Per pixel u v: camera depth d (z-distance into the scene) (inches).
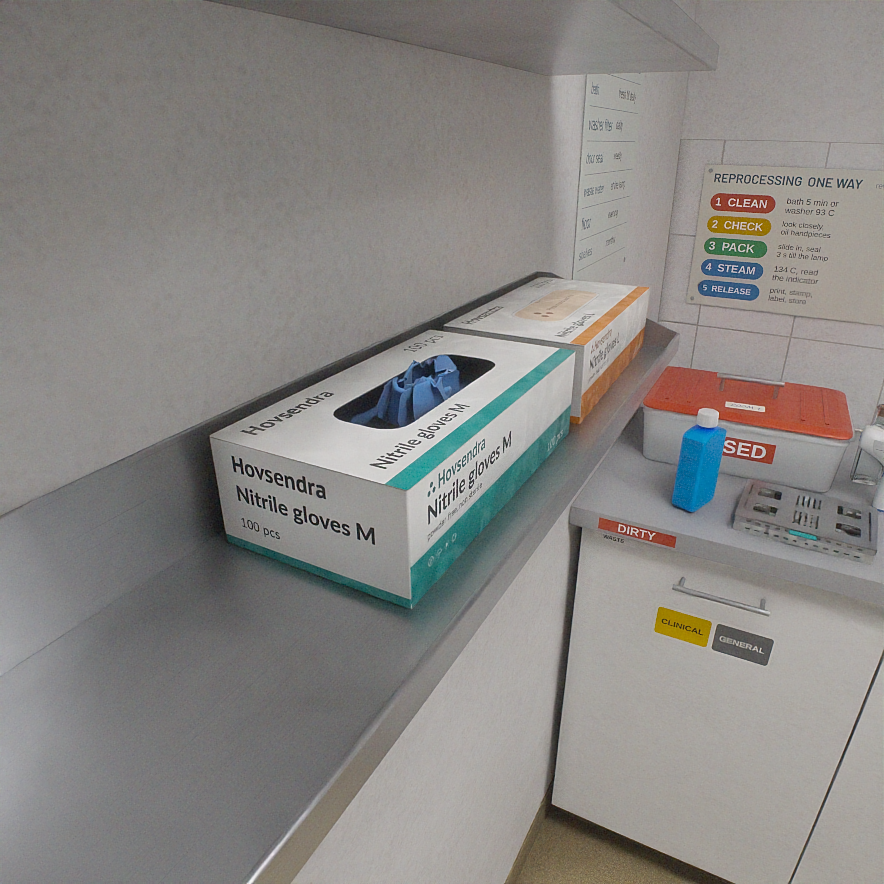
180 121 12.13
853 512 42.68
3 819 8.52
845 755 42.30
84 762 9.40
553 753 58.57
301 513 13.07
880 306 51.34
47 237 10.39
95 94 10.57
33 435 10.86
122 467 12.40
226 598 12.92
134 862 8.05
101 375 11.79
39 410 10.87
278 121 14.33
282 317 15.77
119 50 10.76
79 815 8.62
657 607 45.12
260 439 13.43
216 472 13.93
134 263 11.92
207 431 14.16
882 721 40.16
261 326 15.20
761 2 47.95
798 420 45.35
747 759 46.21
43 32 9.62
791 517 40.88
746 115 51.30
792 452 45.39
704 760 48.11
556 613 47.90
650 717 49.05
